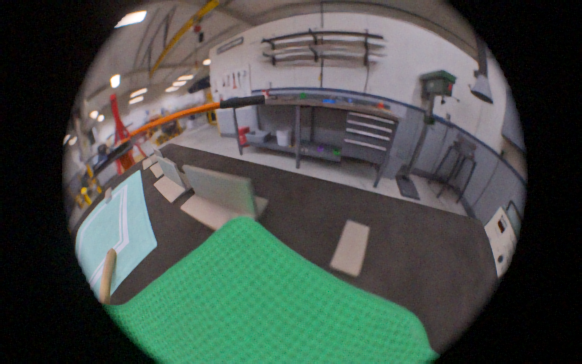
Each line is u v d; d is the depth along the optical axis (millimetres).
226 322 55
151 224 120
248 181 121
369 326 50
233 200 144
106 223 76
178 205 159
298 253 118
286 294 83
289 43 1444
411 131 1461
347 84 1545
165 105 8070
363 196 182
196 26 988
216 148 2570
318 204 172
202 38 1288
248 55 1750
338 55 1338
